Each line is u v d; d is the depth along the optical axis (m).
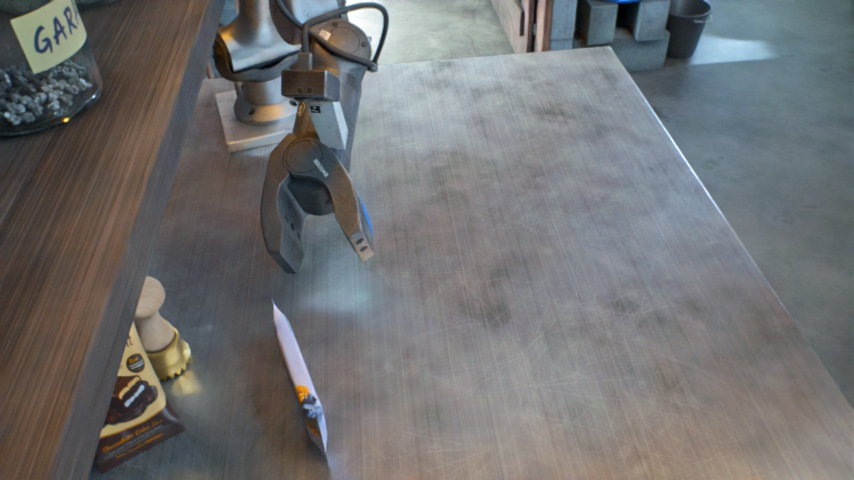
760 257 1.930
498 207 0.867
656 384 0.658
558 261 0.790
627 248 0.802
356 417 0.643
